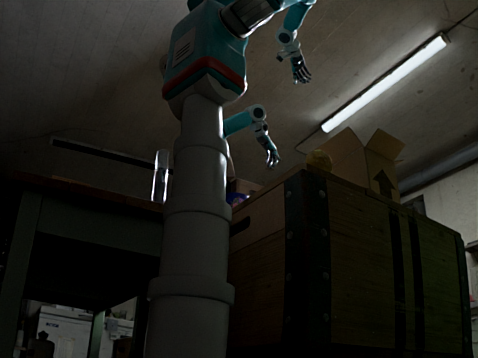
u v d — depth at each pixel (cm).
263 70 242.4
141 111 309.1
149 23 220.3
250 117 119.9
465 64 181.3
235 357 101.2
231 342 105.1
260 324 94.1
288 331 82.3
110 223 109.8
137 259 154.3
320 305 79.9
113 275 146.7
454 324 95.0
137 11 212.1
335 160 138.8
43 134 358.2
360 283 85.6
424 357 87.2
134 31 228.3
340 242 86.7
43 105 315.1
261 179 382.5
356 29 188.7
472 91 199.3
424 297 92.6
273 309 90.3
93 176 427.6
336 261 84.8
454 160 255.5
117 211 111.3
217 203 73.9
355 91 238.7
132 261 150.1
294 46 104.0
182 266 70.7
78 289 169.4
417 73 204.2
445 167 265.7
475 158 244.7
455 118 229.9
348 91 240.8
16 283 97.6
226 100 82.7
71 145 361.1
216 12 88.2
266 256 98.0
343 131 128.4
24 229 101.7
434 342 89.9
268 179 380.1
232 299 70.4
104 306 212.0
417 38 178.5
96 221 108.8
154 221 113.6
